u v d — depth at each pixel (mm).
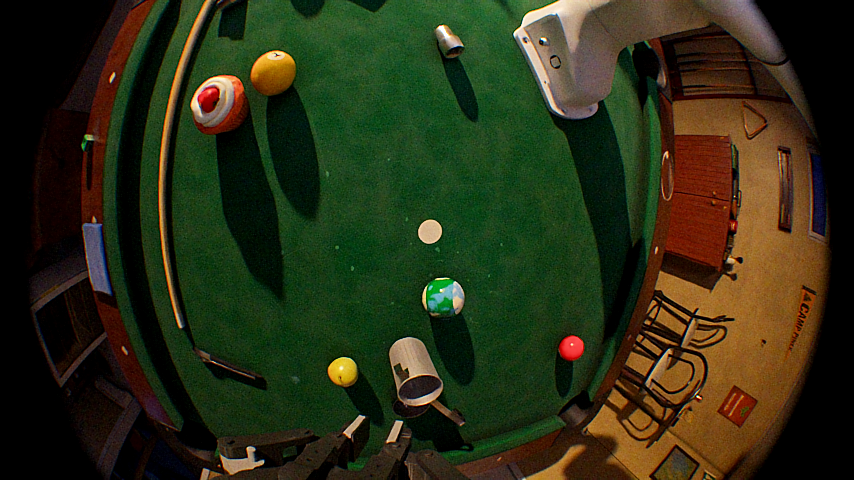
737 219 904
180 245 244
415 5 258
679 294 1493
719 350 921
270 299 299
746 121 615
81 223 427
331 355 340
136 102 158
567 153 372
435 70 291
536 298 418
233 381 303
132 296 196
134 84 127
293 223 289
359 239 316
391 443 107
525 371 461
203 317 272
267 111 248
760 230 651
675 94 1338
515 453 495
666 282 1659
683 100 1271
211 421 301
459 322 384
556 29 247
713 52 650
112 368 647
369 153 296
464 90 307
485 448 446
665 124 395
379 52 267
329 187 292
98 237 141
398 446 105
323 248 306
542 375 483
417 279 349
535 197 372
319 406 355
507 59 311
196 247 253
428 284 331
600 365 503
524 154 351
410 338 360
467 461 442
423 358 317
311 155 278
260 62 187
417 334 369
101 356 574
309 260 304
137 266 217
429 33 275
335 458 88
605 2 156
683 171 1270
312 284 312
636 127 416
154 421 212
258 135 252
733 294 903
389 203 317
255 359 308
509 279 391
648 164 412
